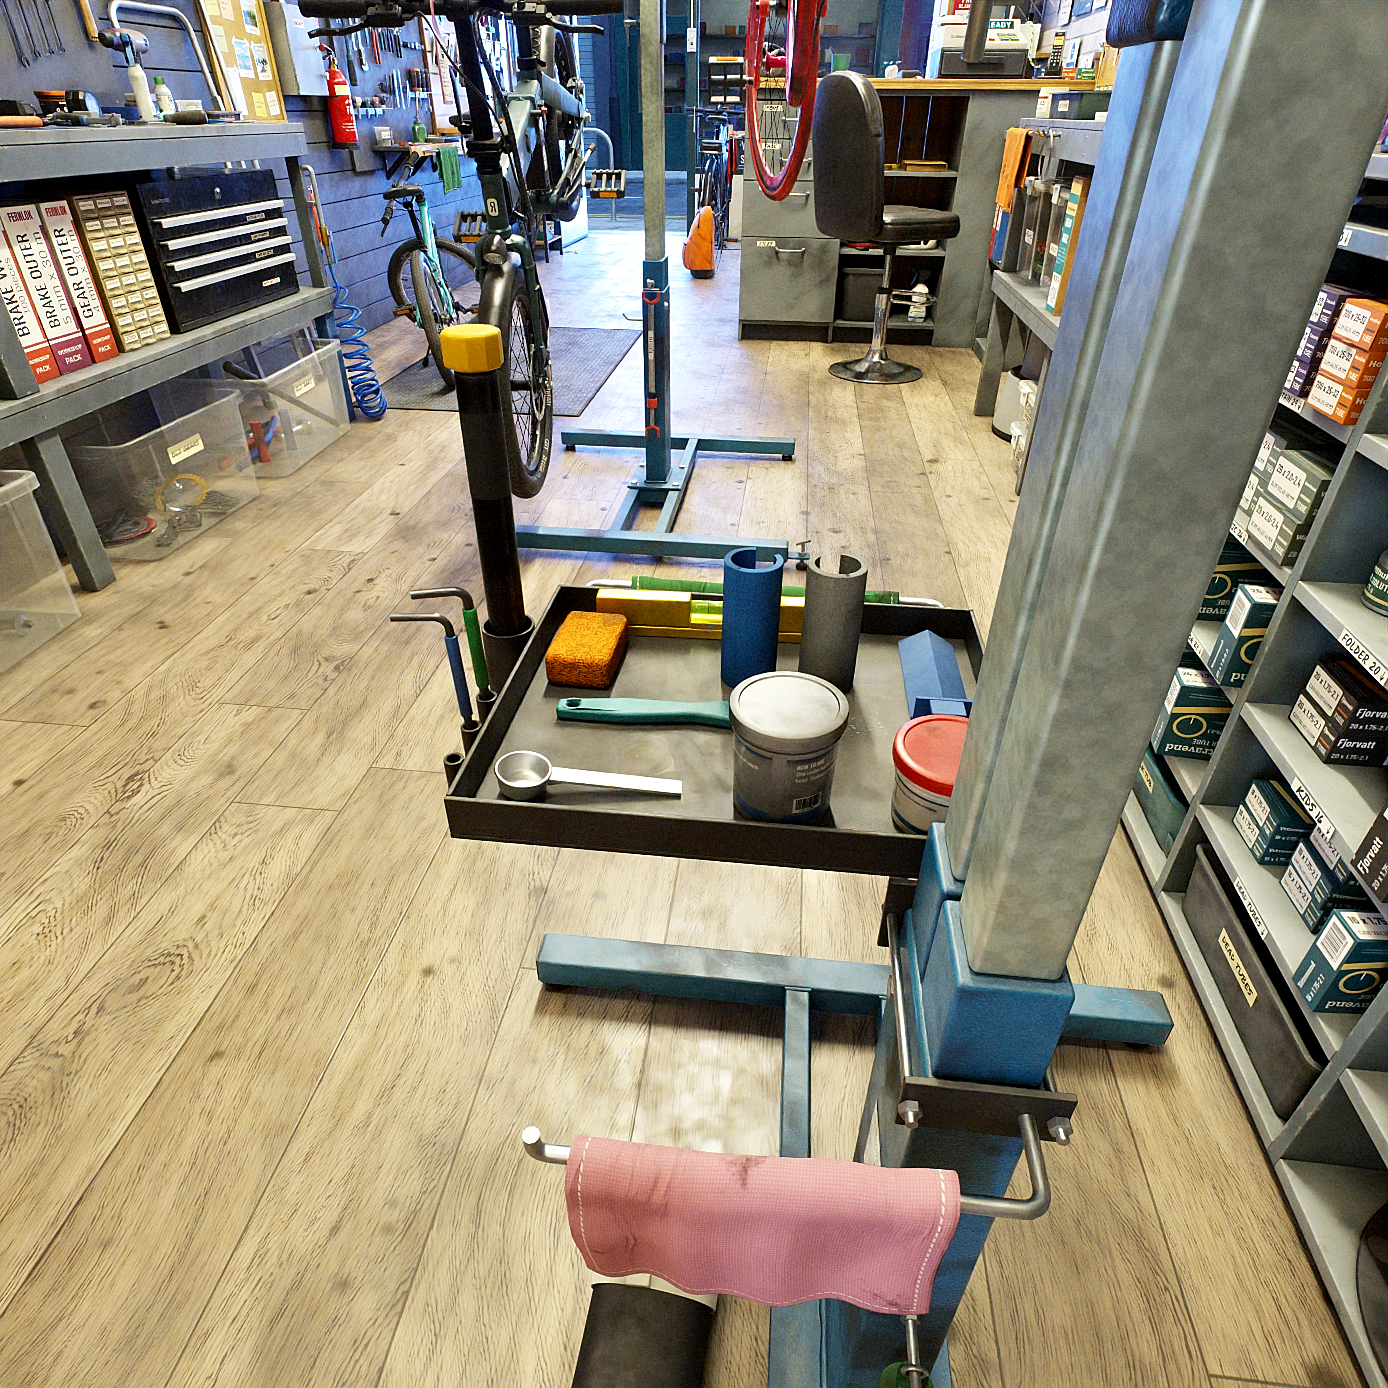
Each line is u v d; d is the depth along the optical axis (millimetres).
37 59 2424
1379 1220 872
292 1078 1038
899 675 681
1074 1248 890
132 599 2037
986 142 3794
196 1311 837
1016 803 331
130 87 2786
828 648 632
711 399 3476
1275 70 201
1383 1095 813
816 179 3466
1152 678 292
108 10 2662
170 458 2198
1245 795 1139
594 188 2384
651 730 618
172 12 2916
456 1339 820
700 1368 755
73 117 1996
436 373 3762
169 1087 1028
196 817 1417
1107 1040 1090
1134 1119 1005
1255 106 205
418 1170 950
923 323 4270
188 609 1999
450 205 5361
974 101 3718
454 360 558
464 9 1533
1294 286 224
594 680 654
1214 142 210
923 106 4138
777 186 2567
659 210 2120
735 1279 414
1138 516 262
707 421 3231
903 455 2931
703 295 5407
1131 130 260
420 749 1571
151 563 2197
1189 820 1178
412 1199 925
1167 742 1228
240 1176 943
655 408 2379
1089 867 342
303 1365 802
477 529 632
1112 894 1293
